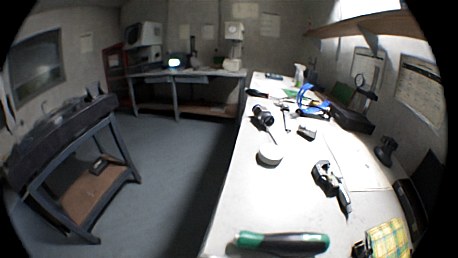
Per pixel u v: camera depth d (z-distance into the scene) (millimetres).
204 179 1298
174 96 1941
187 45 2067
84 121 542
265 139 335
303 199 189
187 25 1847
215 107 2210
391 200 122
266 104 544
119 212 877
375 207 132
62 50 949
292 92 747
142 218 884
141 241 715
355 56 497
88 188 751
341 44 631
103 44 1797
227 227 159
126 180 1186
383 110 333
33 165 207
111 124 790
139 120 2283
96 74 1917
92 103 600
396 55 173
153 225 852
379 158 243
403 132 204
